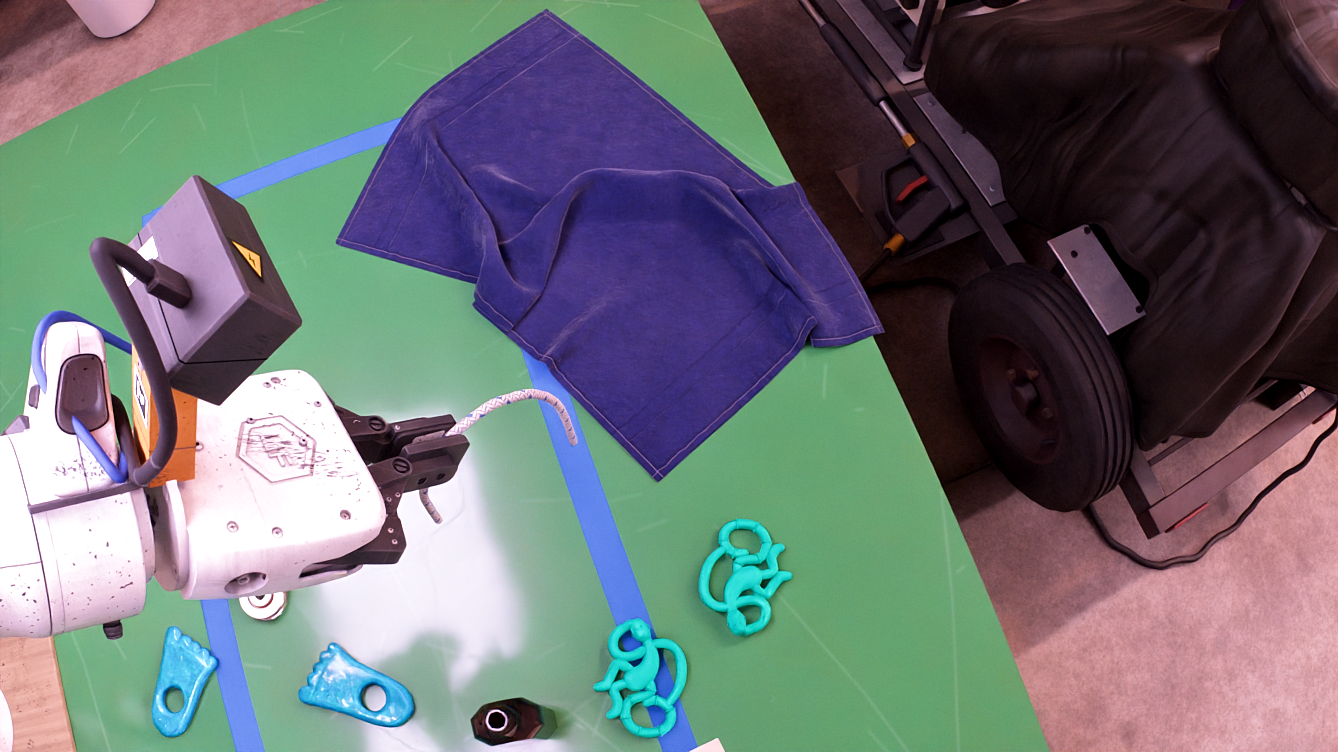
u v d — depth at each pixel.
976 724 0.853
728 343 1.003
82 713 0.849
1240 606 1.579
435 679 0.877
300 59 1.168
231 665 0.877
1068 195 1.366
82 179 1.108
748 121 1.114
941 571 0.912
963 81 1.508
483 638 0.892
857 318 1.013
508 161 1.092
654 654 0.872
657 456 0.958
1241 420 1.724
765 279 1.013
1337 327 1.340
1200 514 1.653
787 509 0.938
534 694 0.872
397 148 1.103
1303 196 1.009
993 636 0.886
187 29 2.149
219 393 0.306
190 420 0.337
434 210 1.069
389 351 1.005
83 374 0.328
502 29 1.176
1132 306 1.277
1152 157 1.169
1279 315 1.094
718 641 0.891
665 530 0.932
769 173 1.085
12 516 0.299
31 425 0.336
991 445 1.653
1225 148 1.074
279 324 0.301
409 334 1.013
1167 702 1.518
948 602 0.900
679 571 0.916
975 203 1.608
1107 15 1.472
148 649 0.880
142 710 0.855
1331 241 1.065
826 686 0.872
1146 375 1.296
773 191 1.049
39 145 1.137
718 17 2.104
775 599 0.905
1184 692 1.523
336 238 1.060
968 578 0.909
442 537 0.930
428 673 0.879
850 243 1.874
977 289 1.490
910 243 1.556
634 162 1.090
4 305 1.038
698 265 1.038
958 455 1.707
